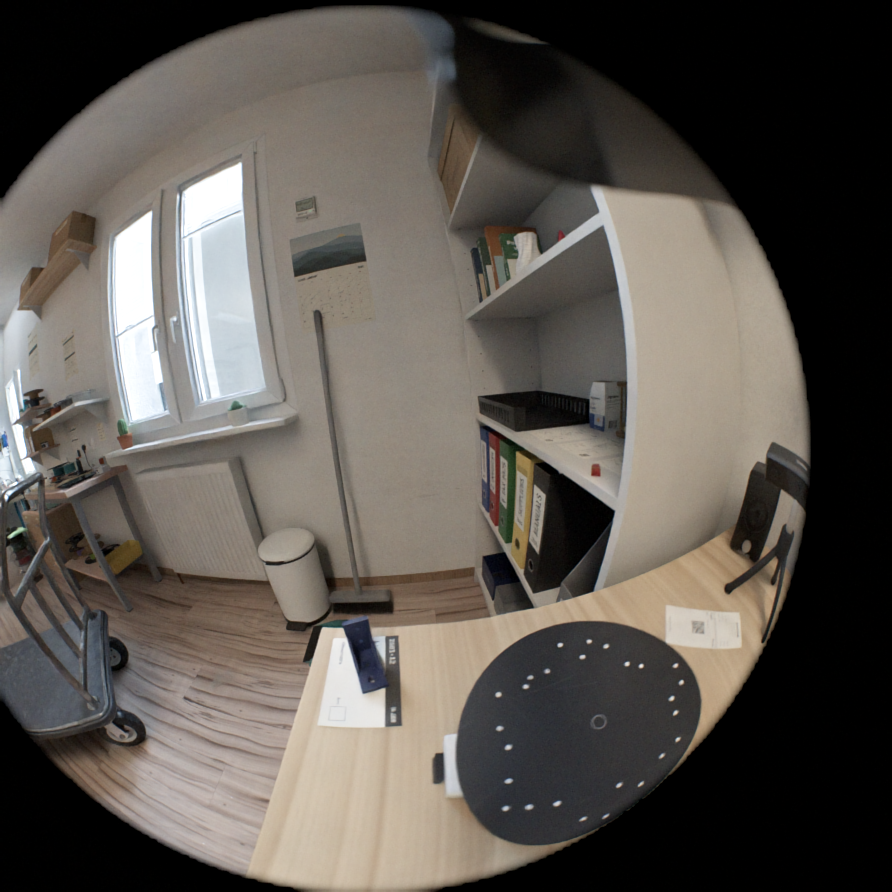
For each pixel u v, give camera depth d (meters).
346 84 0.631
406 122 0.708
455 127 0.436
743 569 0.117
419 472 1.137
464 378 1.018
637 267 0.179
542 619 0.225
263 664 0.887
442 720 0.154
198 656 0.901
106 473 1.145
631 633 0.139
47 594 1.095
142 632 0.991
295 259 0.949
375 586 1.304
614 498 0.282
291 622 1.068
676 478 0.234
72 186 0.553
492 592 0.964
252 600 1.276
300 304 1.000
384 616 1.102
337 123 0.732
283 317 1.020
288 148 0.788
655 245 0.163
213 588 1.378
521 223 0.731
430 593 1.193
